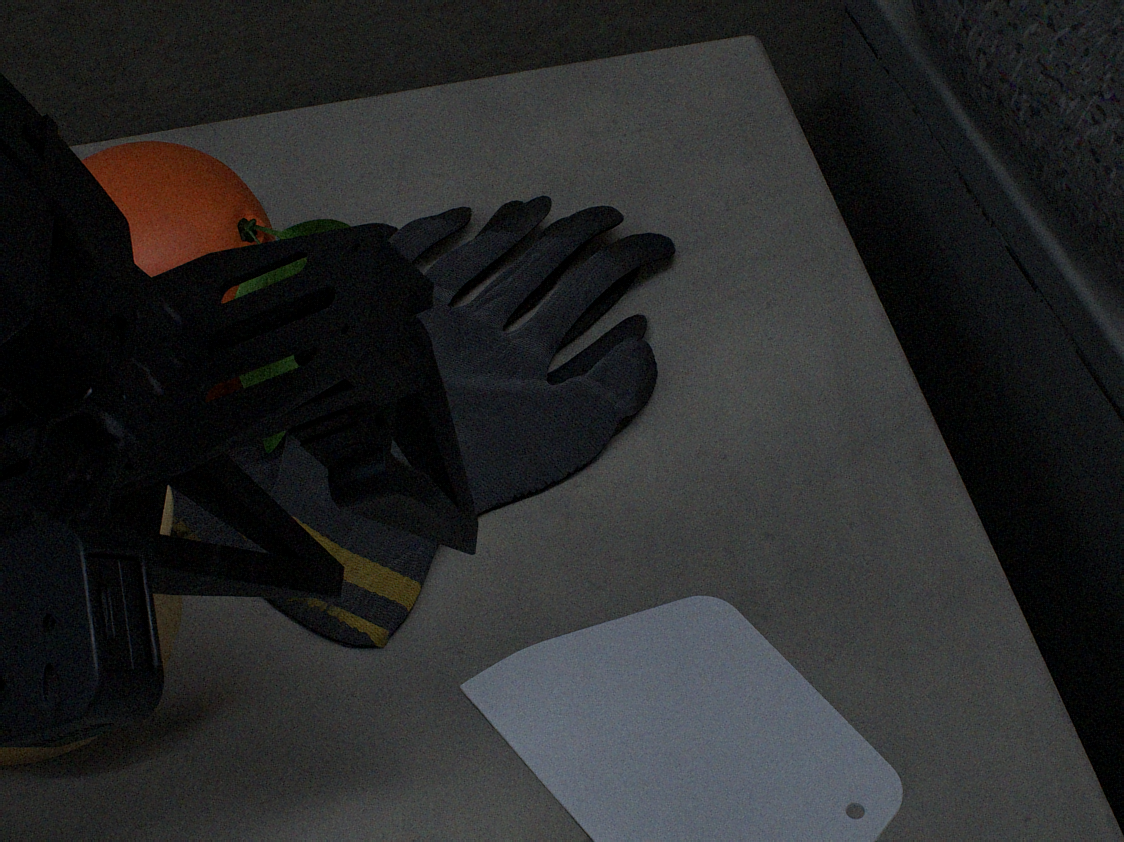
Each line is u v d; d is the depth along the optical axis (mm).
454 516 759
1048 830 899
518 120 1155
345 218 1113
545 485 1007
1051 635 1187
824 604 968
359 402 698
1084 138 1058
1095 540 1120
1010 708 935
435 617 965
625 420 1032
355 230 699
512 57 1302
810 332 1065
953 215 1186
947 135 1168
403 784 914
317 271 700
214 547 773
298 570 798
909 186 1228
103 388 679
